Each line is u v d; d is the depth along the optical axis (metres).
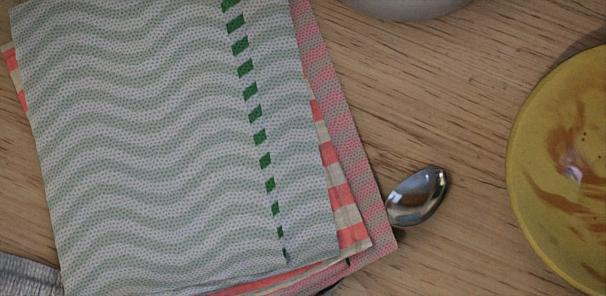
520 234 1.000
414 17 1.043
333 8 1.059
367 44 1.049
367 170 1.014
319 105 1.032
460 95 1.035
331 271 0.978
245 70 1.033
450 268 0.994
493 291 0.988
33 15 1.052
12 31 1.051
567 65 0.976
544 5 1.055
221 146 1.013
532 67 1.040
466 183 1.013
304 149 1.015
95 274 0.985
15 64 1.046
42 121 1.025
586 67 0.982
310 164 1.011
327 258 0.972
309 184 1.006
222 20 1.044
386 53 1.047
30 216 1.014
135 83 1.030
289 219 0.997
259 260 0.976
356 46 1.049
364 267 0.996
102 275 0.984
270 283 0.975
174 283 0.969
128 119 1.021
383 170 1.018
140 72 1.033
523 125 0.967
